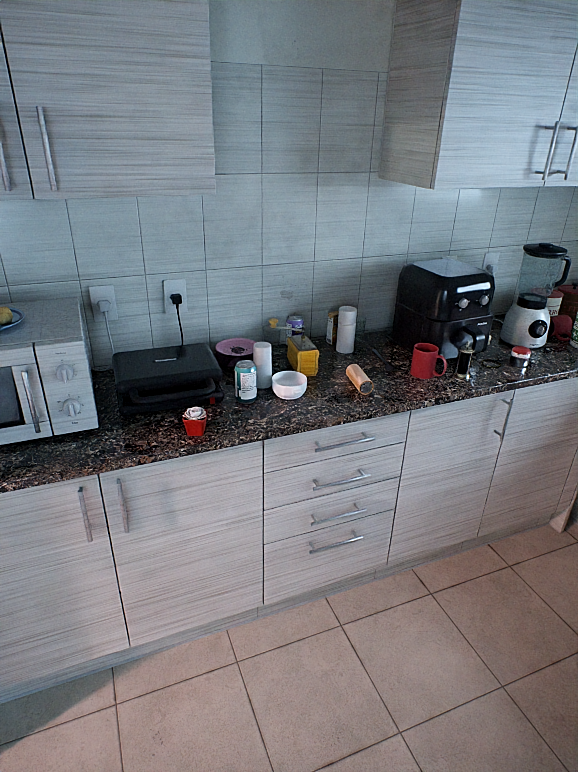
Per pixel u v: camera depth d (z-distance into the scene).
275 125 1.611
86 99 1.148
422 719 1.614
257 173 1.655
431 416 1.691
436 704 1.656
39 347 1.227
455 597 2.028
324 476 1.629
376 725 1.595
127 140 1.213
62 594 1.447
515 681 1.730
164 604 1.614
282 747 1.533
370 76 1.653
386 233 1.929
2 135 1.120
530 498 2.134
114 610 1.547
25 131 1.132
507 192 2.053
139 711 1.614
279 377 1.627
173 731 1.565
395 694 1.682
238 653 1.796
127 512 1.407
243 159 1.620
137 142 1.223
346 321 1.826
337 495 1.690
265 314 1.890
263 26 1.479
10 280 1.524
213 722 1.591
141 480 1.378
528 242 2.209
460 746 1.547
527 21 1.422
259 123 1.590
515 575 2.134
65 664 1.569
